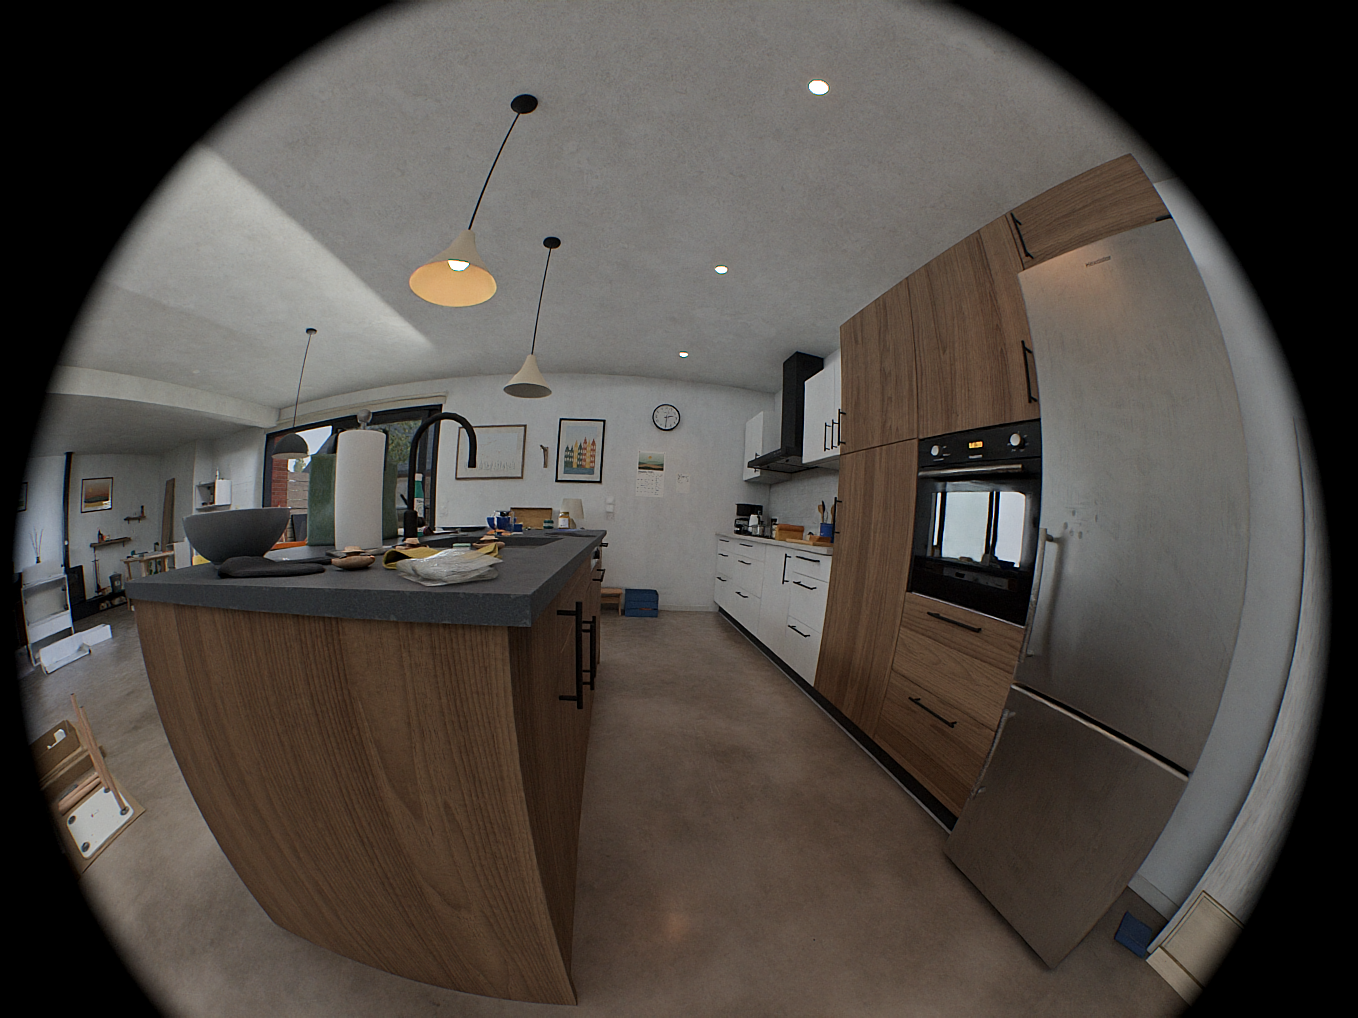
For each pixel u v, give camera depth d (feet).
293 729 1.057
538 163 2.867
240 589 0.886
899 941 2.093
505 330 8.319
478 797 1.221
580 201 3.852
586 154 2.820
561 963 1.517
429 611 1.037
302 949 1.225
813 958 2.108
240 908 1.146
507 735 1.186
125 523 5.824
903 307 3.768
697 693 7.324
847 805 4.081
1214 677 0.646
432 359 9.434
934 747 3.646
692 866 3.224
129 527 6.210
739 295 6.738
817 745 5.521
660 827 3.767
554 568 1.648
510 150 2.491
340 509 1.745
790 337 8.417
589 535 4.960
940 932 2.054
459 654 1.109
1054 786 1.862
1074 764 1.726
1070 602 1.972
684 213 4.220
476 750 1.182
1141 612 1.315
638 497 13.243
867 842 3.411
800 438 9.707
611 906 2.678
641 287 6.652
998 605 2.946
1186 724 0.817
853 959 2.025
